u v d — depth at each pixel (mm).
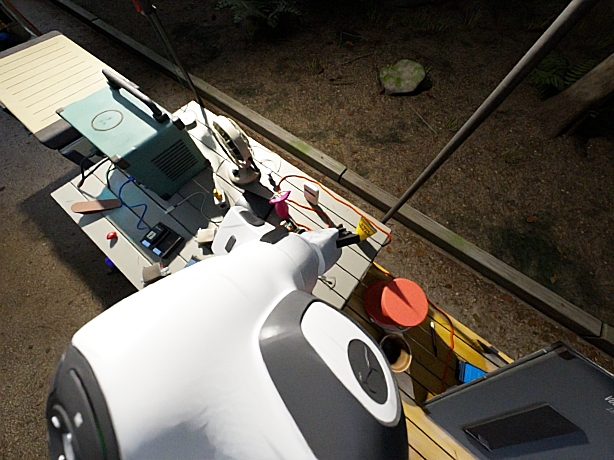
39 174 1592
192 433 70
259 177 757
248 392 86
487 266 1257
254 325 108
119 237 653
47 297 1235
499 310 1250
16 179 1569
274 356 96
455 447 657
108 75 565
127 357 71
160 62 2030
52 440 76
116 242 646
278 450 80
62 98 797
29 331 1162
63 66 880
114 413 62
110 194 717
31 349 1127
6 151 1677
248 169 737
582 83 1495
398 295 653
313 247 242
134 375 69
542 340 1189
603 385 432
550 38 213
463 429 618
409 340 777
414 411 692
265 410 85
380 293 680
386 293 655
